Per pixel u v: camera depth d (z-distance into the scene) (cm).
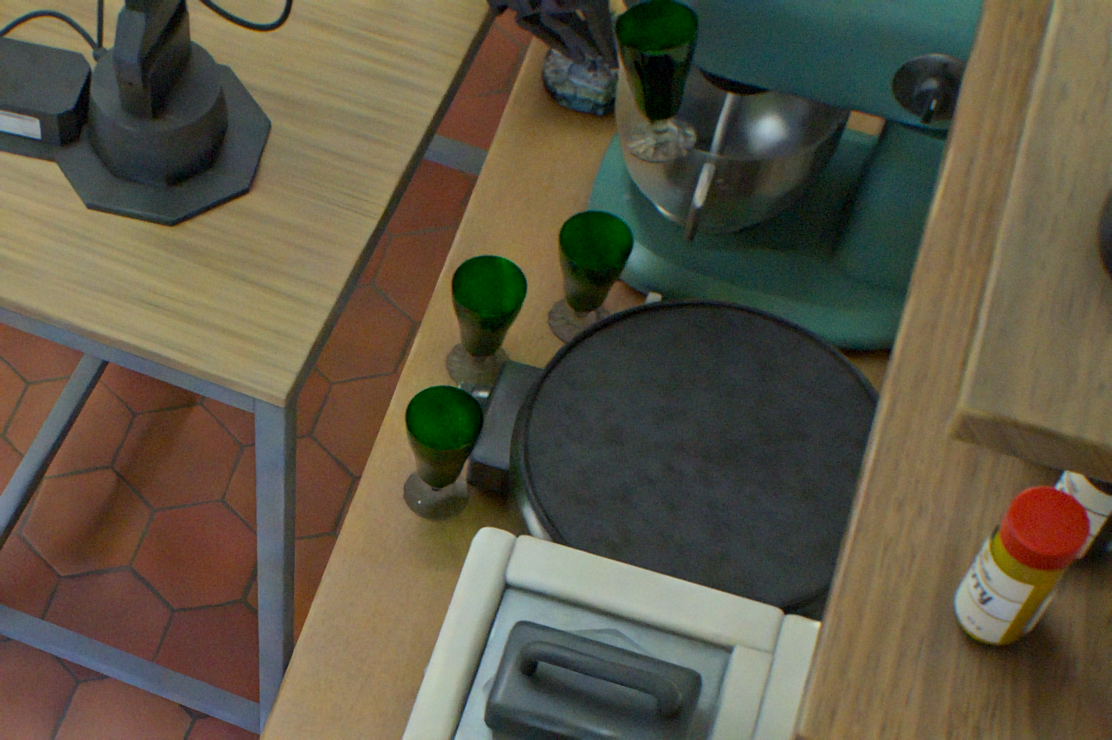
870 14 167.1
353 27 218.0
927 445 123.4
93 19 218.5
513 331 194.6
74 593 284.9
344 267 203.7
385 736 175.5
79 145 209.5
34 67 208.3
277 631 237.0
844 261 192.4
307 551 288.0
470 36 217.4
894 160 180.0
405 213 315.1
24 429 297.2
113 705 277.1
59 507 291.2
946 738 114.6
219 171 208.0
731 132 198.0
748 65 175.1
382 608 181.1
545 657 146.8
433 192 316.9
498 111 324.3
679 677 149.6
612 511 176.3
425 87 214.2
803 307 191.6
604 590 157.3
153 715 276.5
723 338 184.5
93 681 278.8
